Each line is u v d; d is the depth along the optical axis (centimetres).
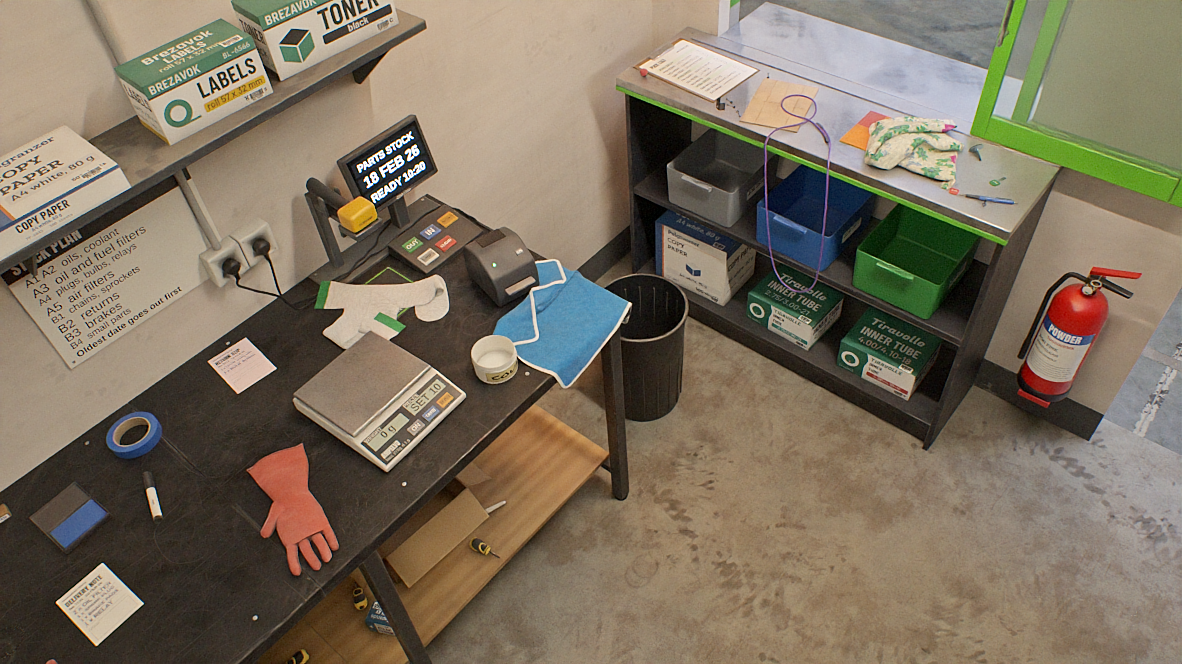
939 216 222.6
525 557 268.4
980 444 284.7
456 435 191.9
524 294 220.3
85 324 187.7
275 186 210.5
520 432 279.8
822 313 296.1
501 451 275.3
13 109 158.4
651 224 325.4
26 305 175.9
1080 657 236.4
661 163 311.0
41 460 194.8
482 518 249.6
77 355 189.5
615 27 284.6
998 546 260.1
